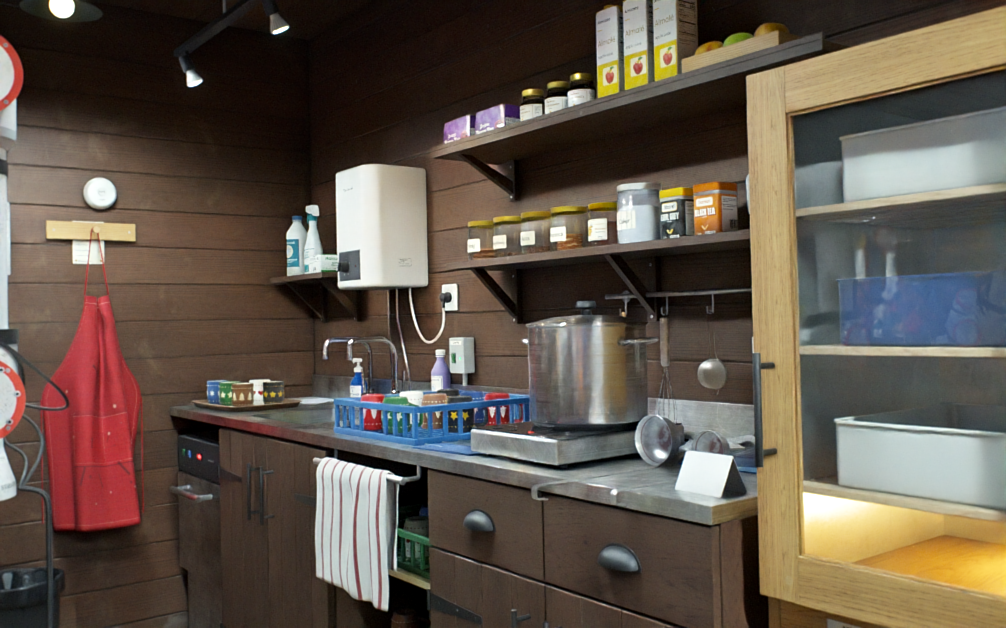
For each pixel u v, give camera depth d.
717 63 1.885
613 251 2.183
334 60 3.722
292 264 3.705
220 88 3.668
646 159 2.373
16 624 2.921
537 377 2.006
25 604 2.919
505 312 2.845
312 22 3.672
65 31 3.331
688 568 1.492
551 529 1.761
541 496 1.784
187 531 3.424
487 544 1.923
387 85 3.395
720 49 1.896
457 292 3.036
